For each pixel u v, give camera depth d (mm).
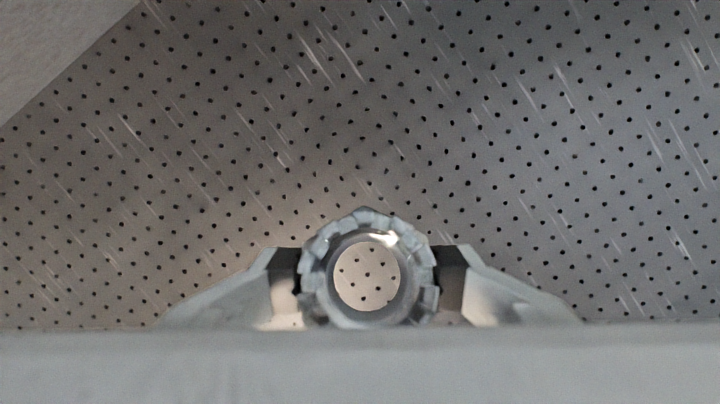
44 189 338
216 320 60
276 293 84
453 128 317
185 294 354
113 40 313
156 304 357
